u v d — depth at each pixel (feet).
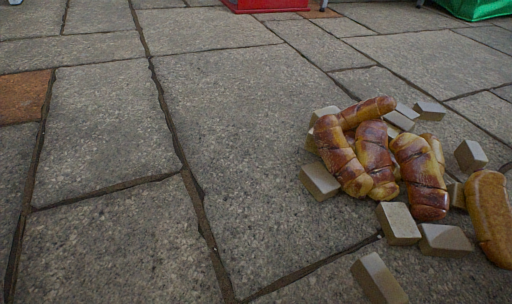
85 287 1.202
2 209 1.442
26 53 2.781
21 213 1.442
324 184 1.647
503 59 4.033
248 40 3.554
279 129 2.187
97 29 3.408
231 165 1.843
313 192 1.683
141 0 4.500
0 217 1.406
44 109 2.127
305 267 1.366
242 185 1.723
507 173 2.051
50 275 1.224
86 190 1.587
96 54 2.889
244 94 2.536
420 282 1.357
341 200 1.705
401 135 1.707
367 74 3.122
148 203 1.560
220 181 1.731
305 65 3.140
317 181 1.660
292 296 1.257
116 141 1.917
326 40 3.842
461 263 1.454
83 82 2.452
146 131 2.026
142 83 2.526
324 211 1.631
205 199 1.619
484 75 3.467
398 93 2.848
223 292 1.240
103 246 1.348
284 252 1.414
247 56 3.178
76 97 2.269
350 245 1.479
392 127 2.171
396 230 1.452
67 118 2.056
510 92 3.155
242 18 4.235
